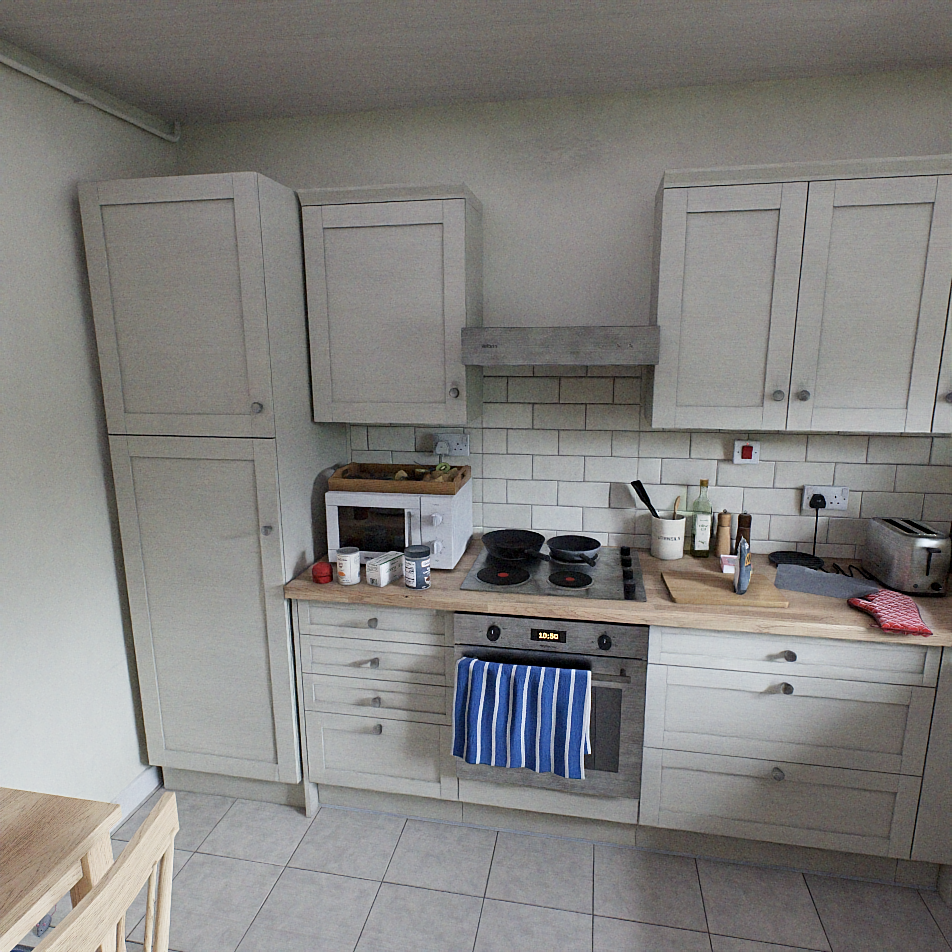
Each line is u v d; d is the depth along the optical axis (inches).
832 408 76.47
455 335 83.18
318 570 82.99
